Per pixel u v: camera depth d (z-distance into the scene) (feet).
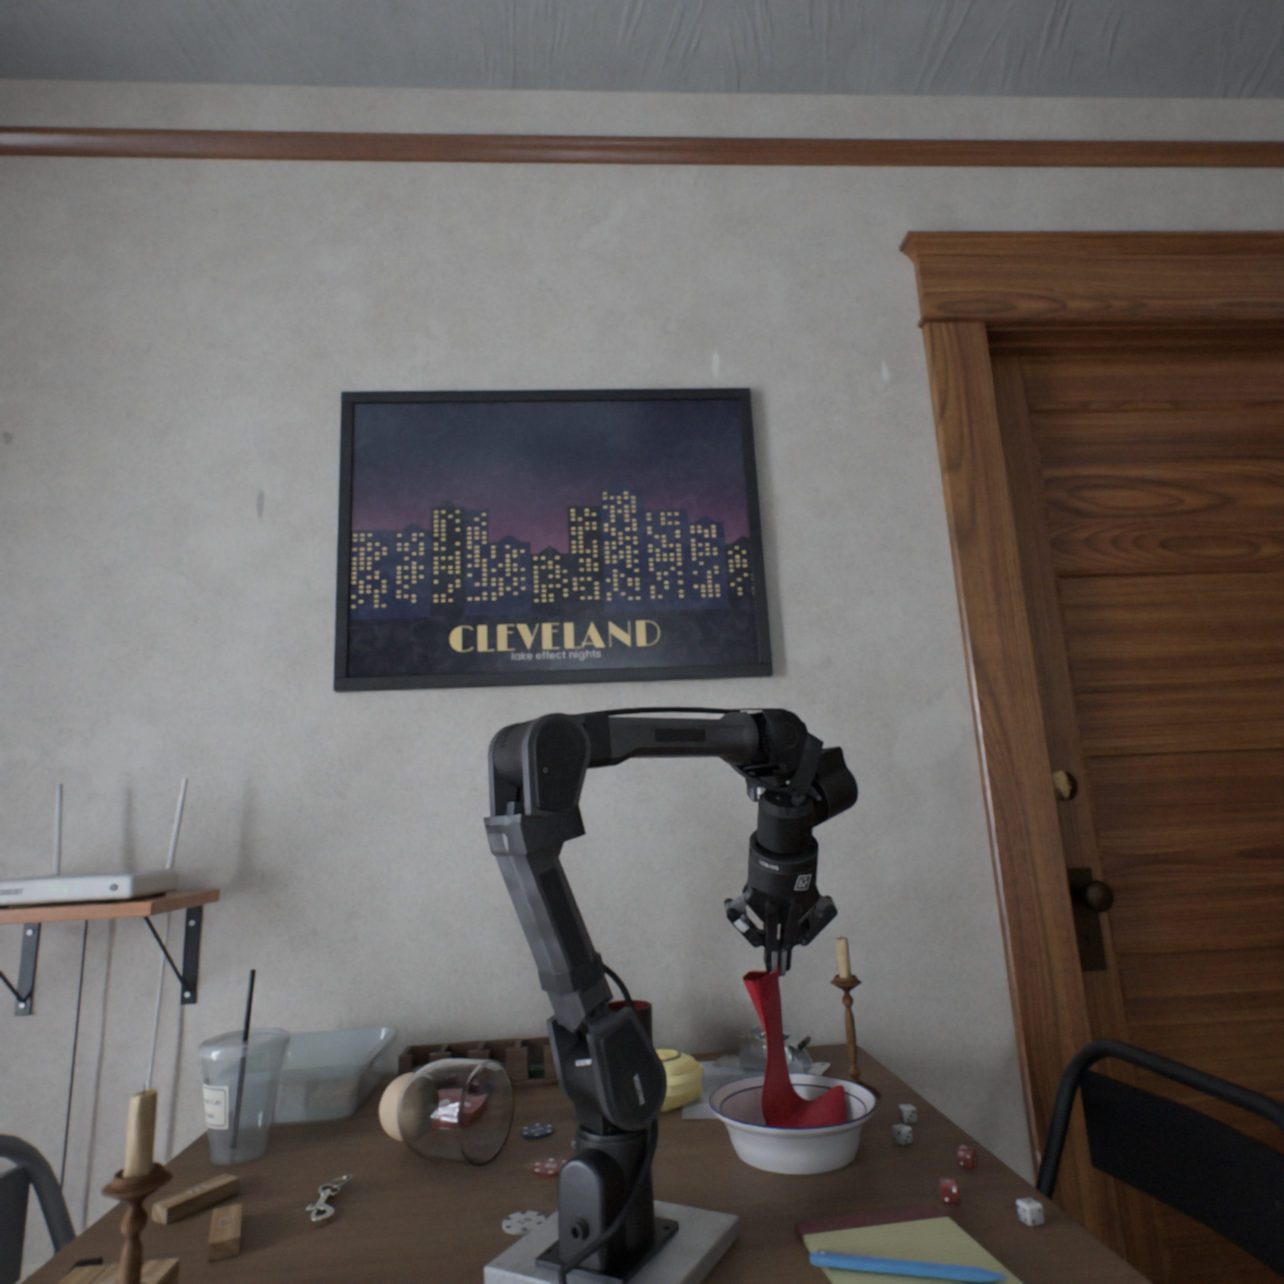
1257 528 5.459
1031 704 4.777
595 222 5.332
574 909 2.309
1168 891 4.921
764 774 2.948
